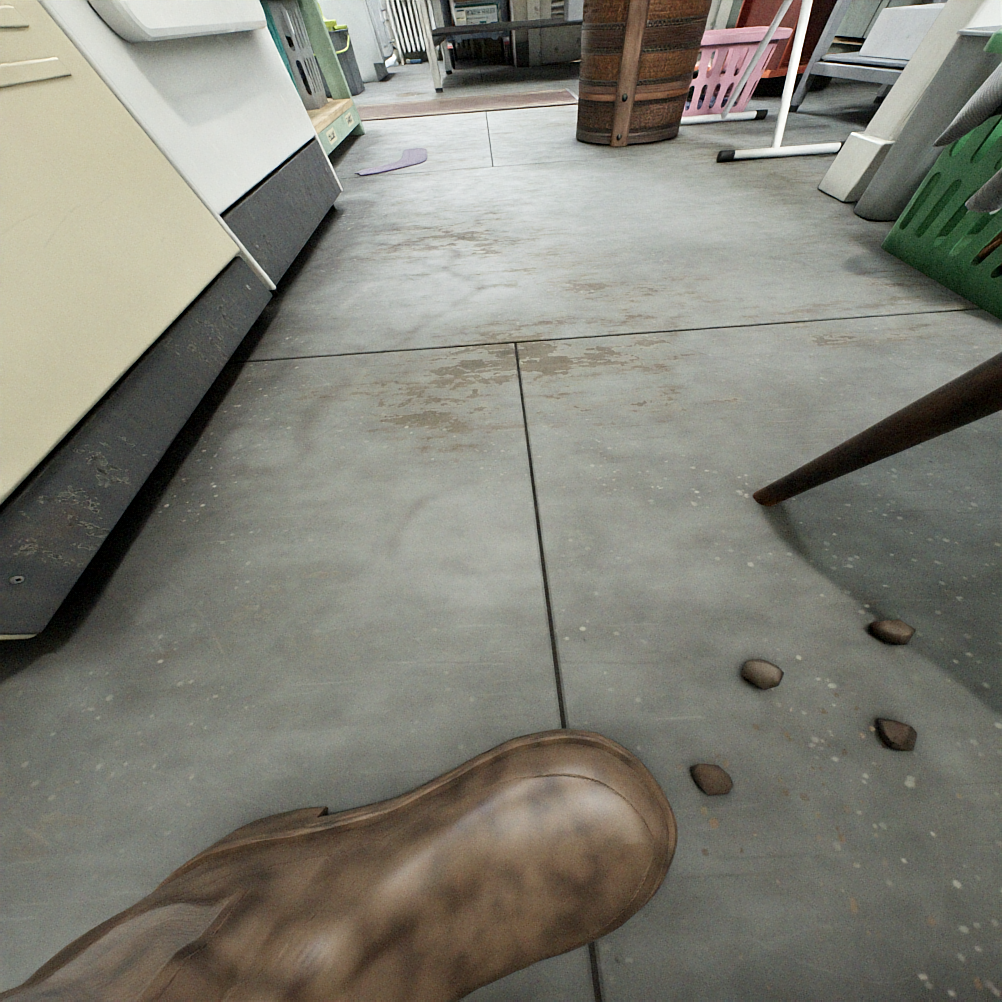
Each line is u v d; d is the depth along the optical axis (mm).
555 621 288
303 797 231
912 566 300
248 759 244
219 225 482
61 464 295
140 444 357
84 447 311
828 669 259
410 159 1181
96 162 341
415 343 537
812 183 867
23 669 286
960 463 360
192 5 457
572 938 164
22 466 266
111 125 359
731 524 332
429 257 720
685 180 928
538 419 428
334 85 1345
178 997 112
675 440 397
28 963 195
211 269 460
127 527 363
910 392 424
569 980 183
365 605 303
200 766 243
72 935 200
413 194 971
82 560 301
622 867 172
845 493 346
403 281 662
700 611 287
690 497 352
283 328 582
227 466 407
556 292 609
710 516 338
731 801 220
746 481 360
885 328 502
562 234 757
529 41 2566
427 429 427
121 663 285
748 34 1123
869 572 299
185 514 369
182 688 272
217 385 499
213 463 411
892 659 261
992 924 187
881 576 297
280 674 275
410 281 661
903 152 632
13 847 223
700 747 236
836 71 1165
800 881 199
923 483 348
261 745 248
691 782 226
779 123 957
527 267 671
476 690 262
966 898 192
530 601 299
